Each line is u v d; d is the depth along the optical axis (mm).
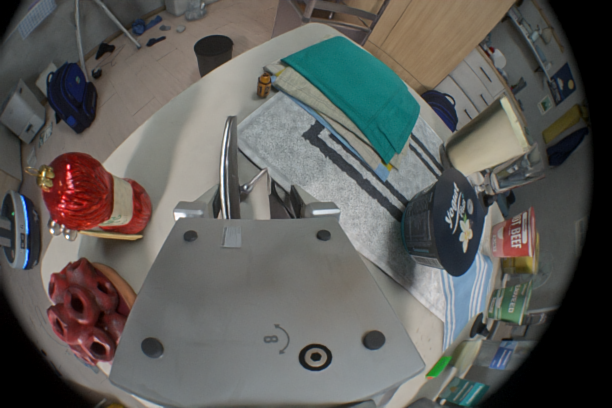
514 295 103
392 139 202
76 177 56
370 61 241
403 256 164
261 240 75
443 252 108
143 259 122
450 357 103
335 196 173
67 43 630
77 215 55
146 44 1076
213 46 808
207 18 1322
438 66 923
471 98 950
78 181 57
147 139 160
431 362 113
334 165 184
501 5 269
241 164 171
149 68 1021
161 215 140
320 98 199
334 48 234
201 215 92
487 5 356
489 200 202
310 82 201
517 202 1010
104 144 786
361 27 813
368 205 177
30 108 440
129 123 864
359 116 195
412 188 196
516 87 591
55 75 431
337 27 800
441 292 154
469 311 148
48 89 405
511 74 695
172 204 146
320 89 199
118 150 149
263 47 235
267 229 82
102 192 72
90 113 749
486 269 153
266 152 175
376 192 183
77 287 56
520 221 145
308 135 191
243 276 56
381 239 166
